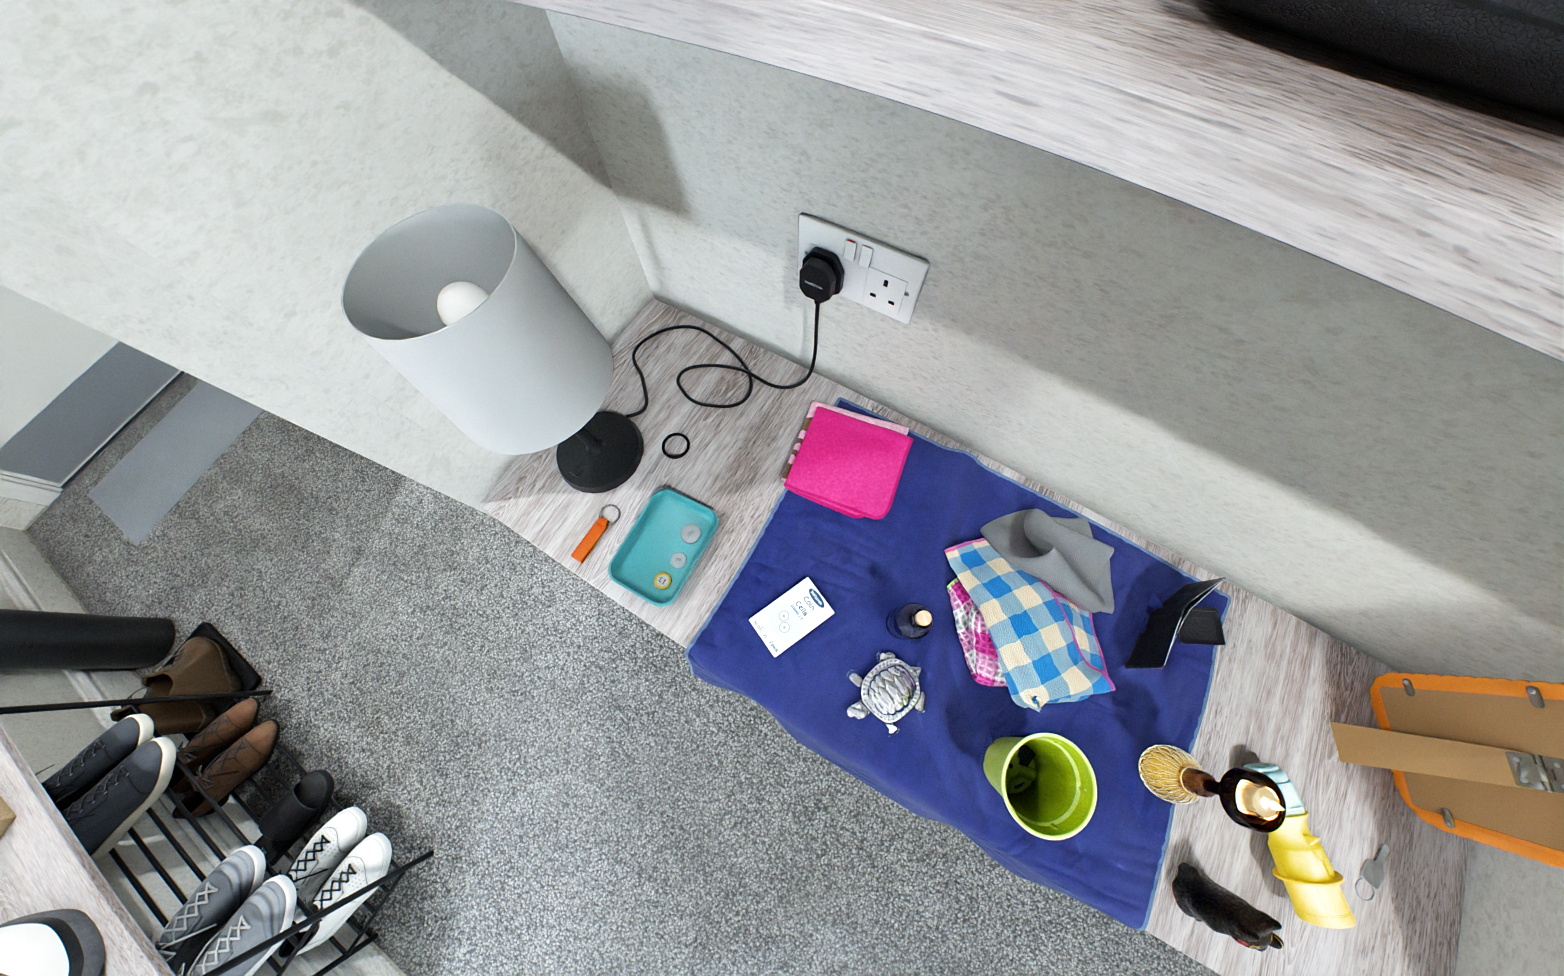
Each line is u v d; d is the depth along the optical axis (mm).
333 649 1334
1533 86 105
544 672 1298
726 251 548
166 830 888
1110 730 482
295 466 1566
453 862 1132
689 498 576
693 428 629
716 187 466
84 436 1567
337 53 282
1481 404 257
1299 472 373
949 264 401
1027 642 452
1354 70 126
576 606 1362
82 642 1142
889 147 338
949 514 561
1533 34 98
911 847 1120
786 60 167
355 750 1233
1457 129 115
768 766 1198
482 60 358
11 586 1296
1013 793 462
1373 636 484
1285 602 525
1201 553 540
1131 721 484
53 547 1488
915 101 157
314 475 1549
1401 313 246
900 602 539
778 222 465
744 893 1097
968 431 601
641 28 183
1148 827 447
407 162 352
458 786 1197
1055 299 373
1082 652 469
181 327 282
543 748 1227
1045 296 376
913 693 486
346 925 1066
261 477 1556
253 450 1598
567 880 1115
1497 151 112
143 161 234
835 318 551
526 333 329
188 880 952
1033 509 551
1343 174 112
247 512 1508
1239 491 428
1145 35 133
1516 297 110
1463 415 267
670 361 669
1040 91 135
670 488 600
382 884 1037
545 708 1264
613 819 1163
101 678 1227
